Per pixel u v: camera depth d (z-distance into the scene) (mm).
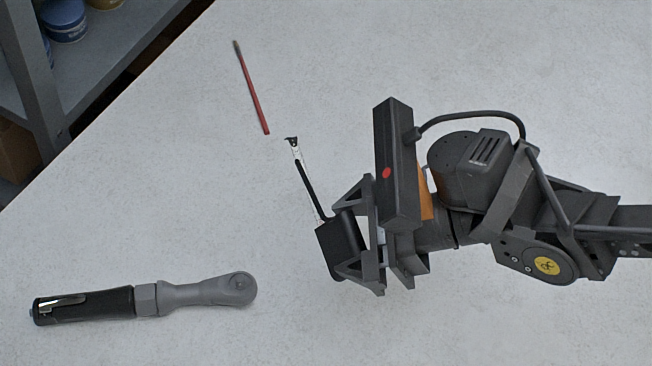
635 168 1179
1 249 1044
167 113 1175
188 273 1044
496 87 1242
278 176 1131
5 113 1245
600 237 710
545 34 1308
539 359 1014
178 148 1144
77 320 983
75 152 1129
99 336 991
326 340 1008
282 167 1139
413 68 1251
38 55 1107
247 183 1121
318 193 1120
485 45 1286
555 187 802
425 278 1063
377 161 770
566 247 747
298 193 1118
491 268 1077
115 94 1705
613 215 750
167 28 1585
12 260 1037
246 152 1148
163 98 1188
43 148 1257
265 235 1080
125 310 980
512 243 777
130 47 1312
